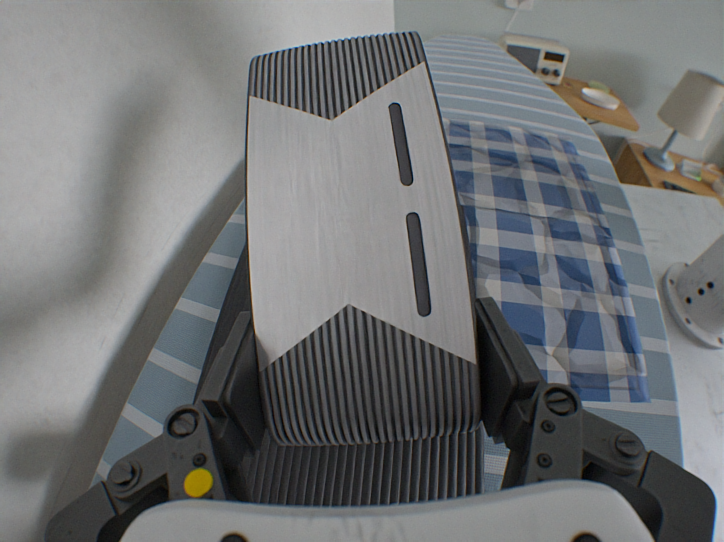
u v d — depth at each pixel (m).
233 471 0.073
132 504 0.051
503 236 0.223
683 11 0.477
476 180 0.262
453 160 0.281
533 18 0.684
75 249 0.161
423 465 0.139
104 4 0.127
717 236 0.318
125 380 0.215
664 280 0.285
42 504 0.129
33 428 0.132
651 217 0.350
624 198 0.240
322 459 0.145
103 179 0.173
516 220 0.232
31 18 0.092
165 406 0.168
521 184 0.256
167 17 0.177
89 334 0.179
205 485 0.051
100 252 0.182
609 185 0.251
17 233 0.120
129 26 0.151
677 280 0.275
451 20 0.774
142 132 0.195
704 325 0.233
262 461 0.145
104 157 0.169
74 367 0.166
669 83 0.644
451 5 0.735
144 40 0.167
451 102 0.354
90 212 0.168
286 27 0.334
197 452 0.058
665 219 0.346
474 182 0.261
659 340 0.160
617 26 0.597
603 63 0.702
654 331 0.164
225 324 0.197
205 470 0.054
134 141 0.190
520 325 0.181
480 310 0.095
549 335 0.175
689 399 0.208
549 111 0.338
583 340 0.170
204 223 0.293
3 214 0.110
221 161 0.297
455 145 0.295
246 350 0.087
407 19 0.810
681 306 0.257
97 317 0.185
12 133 0.105
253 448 0.083
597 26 0.624
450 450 0.142
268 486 0.137
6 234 0.113
